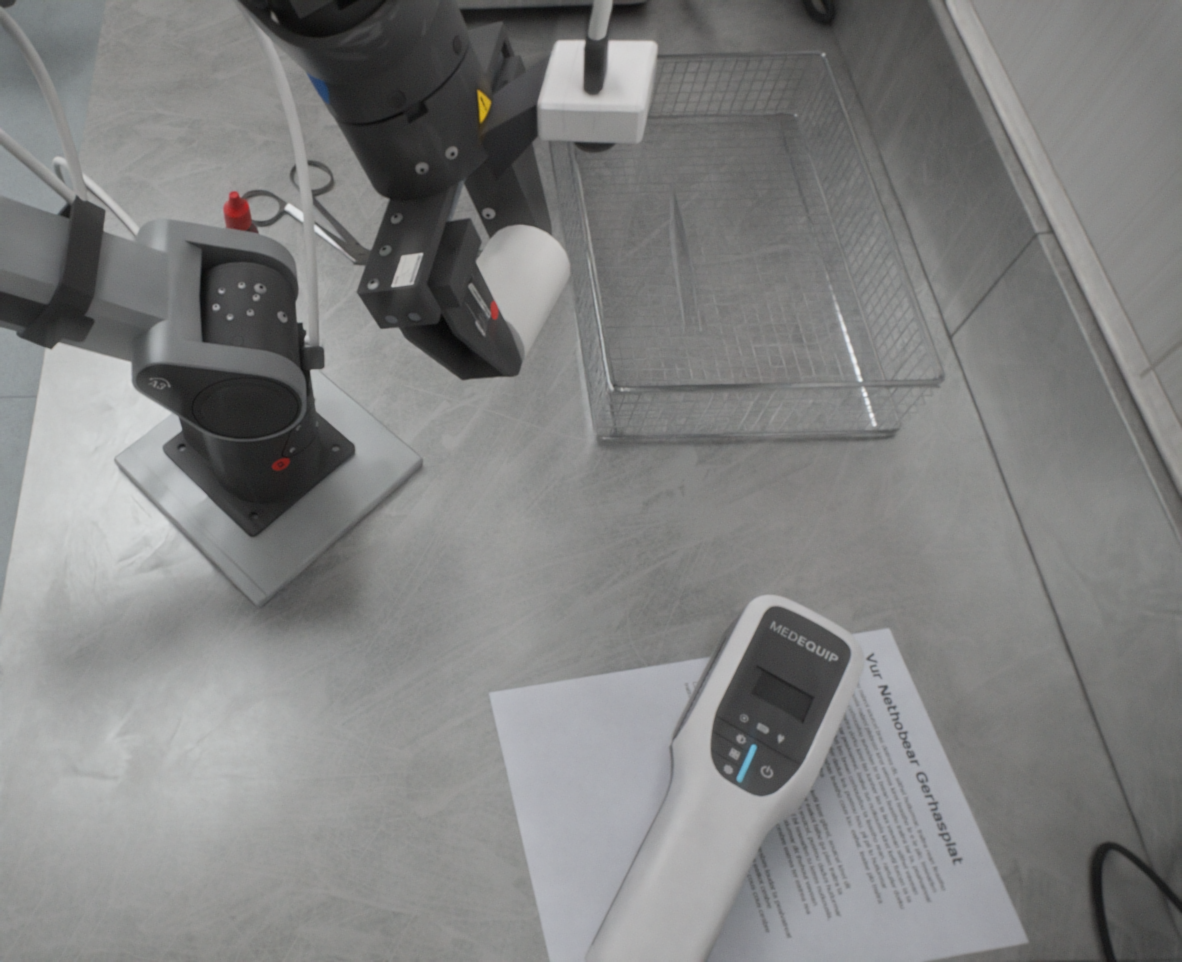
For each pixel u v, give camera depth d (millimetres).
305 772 532
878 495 604
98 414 648
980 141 623
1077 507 544
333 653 564
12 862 514
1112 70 531
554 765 530
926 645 557
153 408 650
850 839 507
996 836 507
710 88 784
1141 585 500
